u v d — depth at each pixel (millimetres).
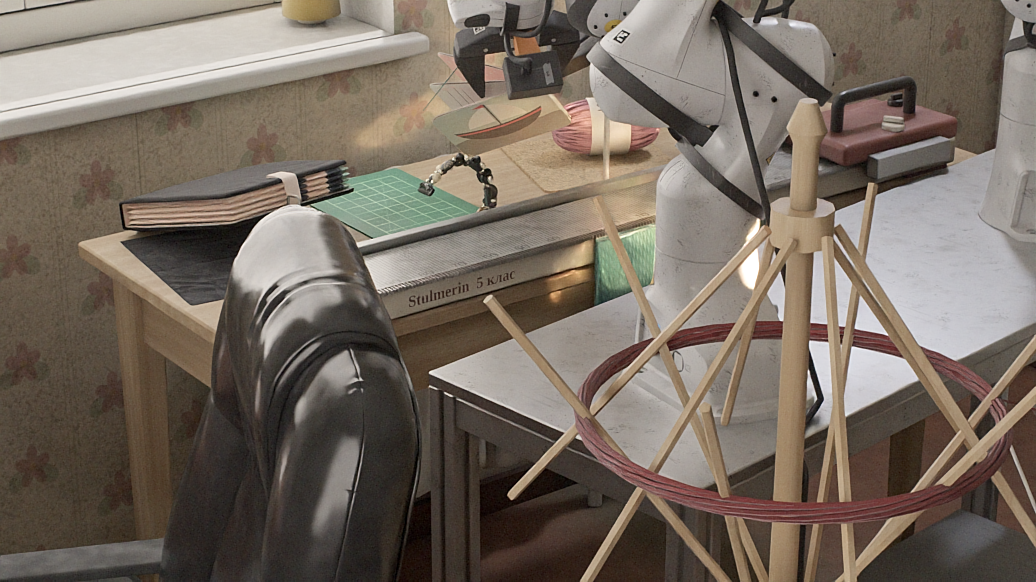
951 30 4041
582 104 3131
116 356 3174
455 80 3389
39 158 3001
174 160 3131
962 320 2553
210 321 2619
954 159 3168
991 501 3322
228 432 2005
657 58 2247
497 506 3699
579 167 3118
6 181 2981
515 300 2725
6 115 2926
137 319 2855
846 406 2339
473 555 2496
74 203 3055
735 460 2223
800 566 2273
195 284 2722
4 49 3193
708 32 2258
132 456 2954
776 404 2322
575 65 2902
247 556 1948
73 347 3126
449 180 3079
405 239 2701
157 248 2834
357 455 1612
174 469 3297
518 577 3500
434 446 2446
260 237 1896
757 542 3606
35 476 3154
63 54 3189
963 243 2780
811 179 1484
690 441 2262
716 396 2311
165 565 2083
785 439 1557
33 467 3147
